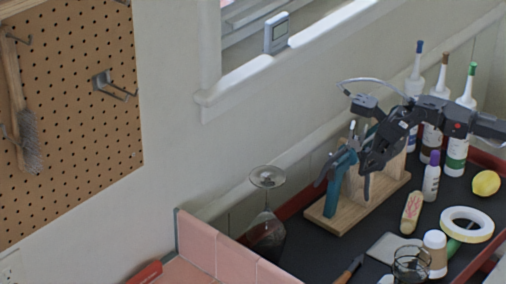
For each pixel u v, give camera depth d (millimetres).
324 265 2021
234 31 1938
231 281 1854
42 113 1467
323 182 2234
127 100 1613
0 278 1574
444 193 2231
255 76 1851
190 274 1899
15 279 1607
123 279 1867
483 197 2219
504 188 2248
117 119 1613
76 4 1426
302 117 2154
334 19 2033
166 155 1806
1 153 1434
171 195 1875
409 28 2391
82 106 1531
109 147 1628
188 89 1773
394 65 2412
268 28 1860
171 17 1647
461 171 2282
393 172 2242
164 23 1639
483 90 2973
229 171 2007
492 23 2779
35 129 1418
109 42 1518
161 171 1815
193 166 1893
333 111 2259
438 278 1971
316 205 2166
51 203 1571
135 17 1575
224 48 1926
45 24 1394
